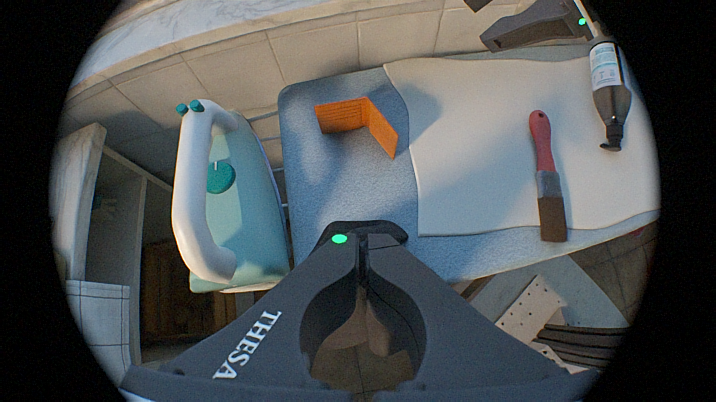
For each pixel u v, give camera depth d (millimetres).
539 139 347
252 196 308
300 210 349
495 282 657
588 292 626
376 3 347
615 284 1036
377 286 84
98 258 512
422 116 389
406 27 445
